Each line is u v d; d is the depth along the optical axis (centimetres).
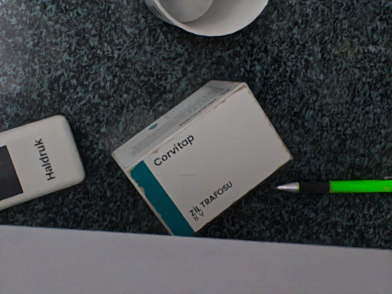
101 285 7.3
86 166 37.4
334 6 40.6
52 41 35.7
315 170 42.0
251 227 41.2
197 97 36.6
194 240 9.6
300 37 40.2
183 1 37.0
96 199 37.9
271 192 41.3
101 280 7.5
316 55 40.7
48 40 35.6
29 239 9.0
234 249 9.2
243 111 32.8
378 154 43.3
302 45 40.3
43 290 7.0
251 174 33.5
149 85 37.8
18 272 7.6
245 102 32.7
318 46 40.7
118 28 36.7
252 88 39.8
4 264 7.9
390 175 43.8
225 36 38.7
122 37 36.9
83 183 37.5
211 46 38.5
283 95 40.5
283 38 39.9
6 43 35.0
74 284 7.3
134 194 38.5
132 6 36.8
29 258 8.2
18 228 9.6
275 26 39.6
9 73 35.3
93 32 36.3
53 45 35.8
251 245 9.5
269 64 39.9
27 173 34.6
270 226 41.6
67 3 35.6
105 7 36.3
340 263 8.8
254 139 33.2
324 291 7.6
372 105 42.5
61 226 37.5
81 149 37.1
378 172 43.5
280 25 39.7
